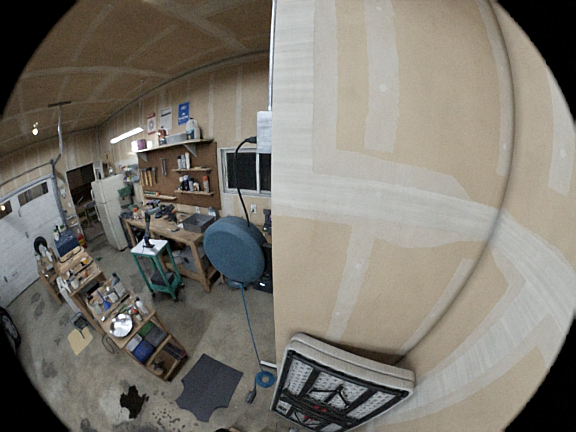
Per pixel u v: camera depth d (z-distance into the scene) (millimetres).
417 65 239
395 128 328
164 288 1980
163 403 796
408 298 494
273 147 429
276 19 269
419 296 479
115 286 988
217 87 1691
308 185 445
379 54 259
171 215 1860
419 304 491
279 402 880
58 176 1803
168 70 1420
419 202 376
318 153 406
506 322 166
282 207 490
